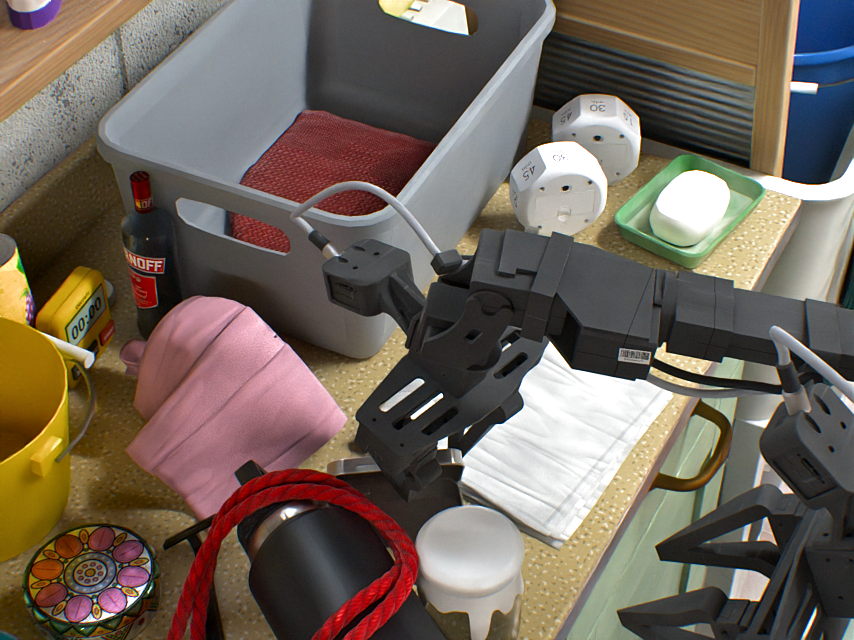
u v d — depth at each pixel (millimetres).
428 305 952
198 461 1119
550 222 1329
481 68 1410
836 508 767
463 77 1424
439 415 988
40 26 1005
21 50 986
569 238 928
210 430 1115
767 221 1363
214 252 1215
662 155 1466
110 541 1052
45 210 1292
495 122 1295
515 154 1396
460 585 963
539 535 1106
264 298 1228
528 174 1309
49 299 1291
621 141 1359
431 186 1196
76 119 1321
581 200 1320
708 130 1456
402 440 969
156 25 1385
